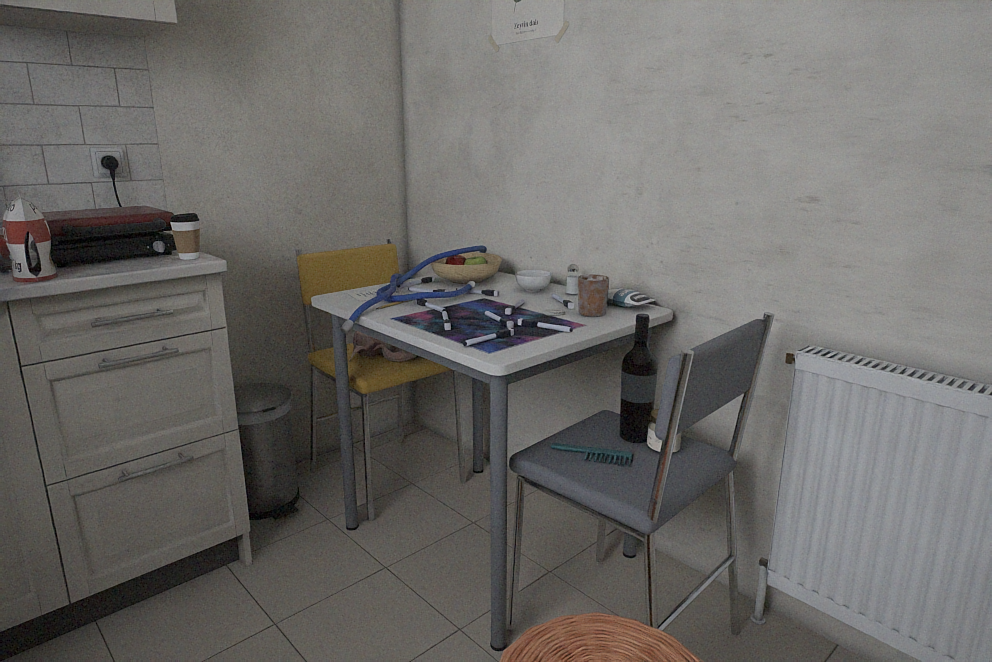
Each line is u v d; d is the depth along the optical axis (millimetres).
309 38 2181
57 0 1454
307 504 2200
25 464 1436
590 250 1936
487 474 2395
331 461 2489
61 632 1622
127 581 1707
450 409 2615
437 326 1579
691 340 1740
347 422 1958
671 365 1165
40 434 1444
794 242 1493
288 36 2133
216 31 1983
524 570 1868
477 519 2116
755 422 1648
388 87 2419
